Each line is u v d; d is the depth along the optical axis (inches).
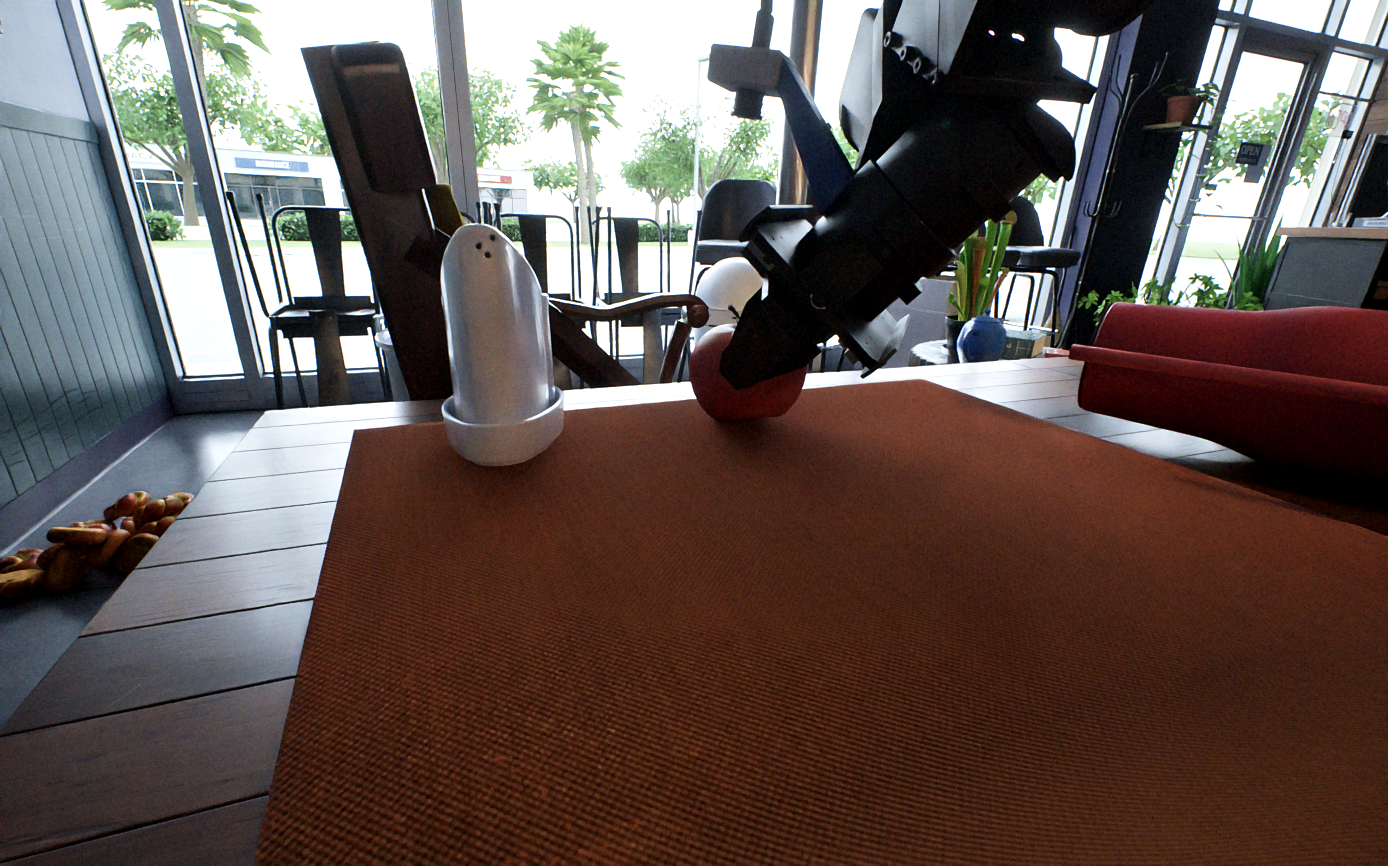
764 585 8.14
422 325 19.13
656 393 16.94
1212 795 4.81
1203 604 8.06
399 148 17.08
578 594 7.80
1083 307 168.69
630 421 14.19
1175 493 11.35
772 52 11.14
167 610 7.35
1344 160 196.03
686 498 10.56
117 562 59.61
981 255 72.59
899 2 11.04
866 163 11.56
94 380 82.18
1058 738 5.79
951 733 5.86
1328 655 6.95
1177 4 145.10
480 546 8.77
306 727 5.64
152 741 5.58
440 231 18.62
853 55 12.52
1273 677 6.58
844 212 11.54
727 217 122.46
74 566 57.44
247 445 12.36
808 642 7.07
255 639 6.92
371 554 8.45
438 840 4.66
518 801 5.01
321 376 92.64
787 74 11.32
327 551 8.50
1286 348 11.86
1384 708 5.73
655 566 8.49
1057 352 74.96
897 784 5.28
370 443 12.38
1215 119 168.72
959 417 15.42
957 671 6.70
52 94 80.08
